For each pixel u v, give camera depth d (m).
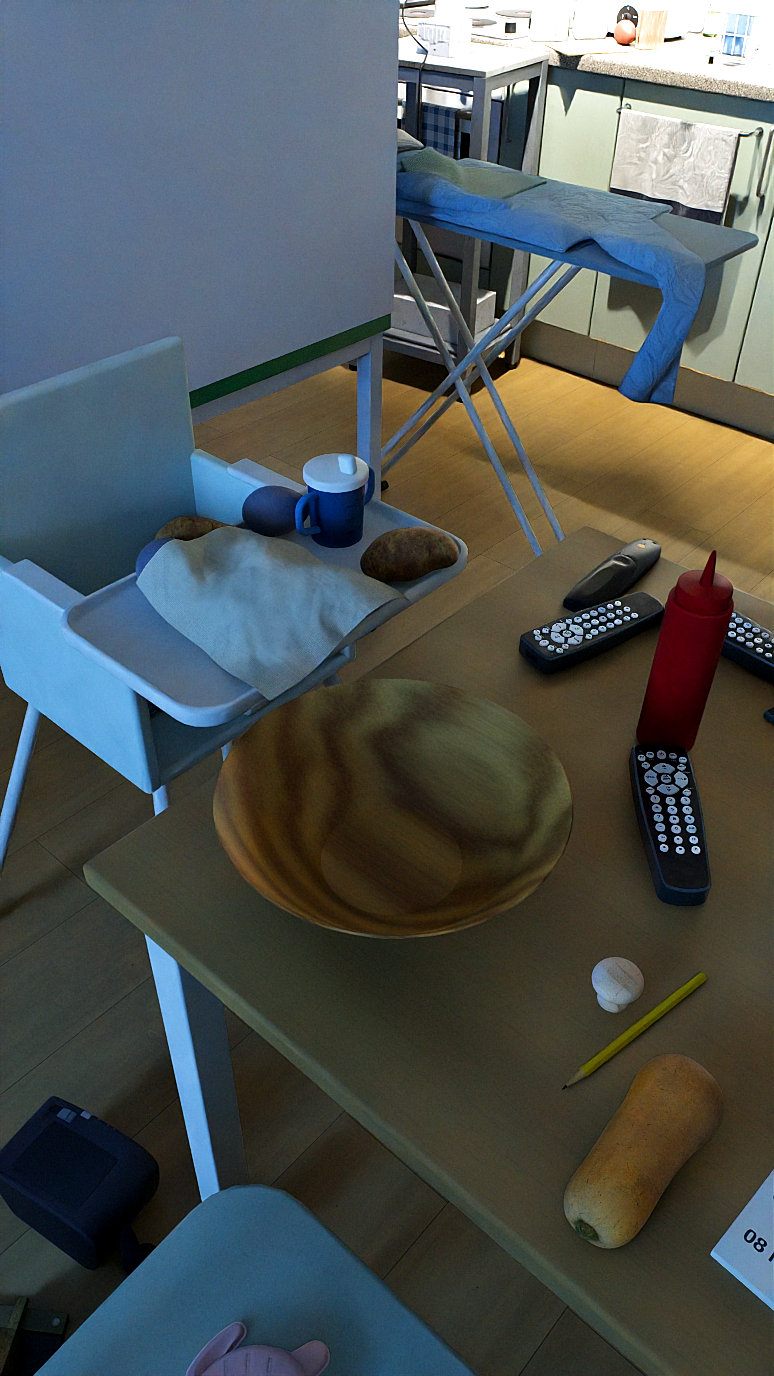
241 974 0.791
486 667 1.080
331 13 1.525
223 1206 0.943
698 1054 0.746
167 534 1.148
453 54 2.842
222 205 1.530
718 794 0.945
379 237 1.802
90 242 1.398
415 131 3.234
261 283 1.651
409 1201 1.395
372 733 0.928
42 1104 1.492
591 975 0.795
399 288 3.346
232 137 1.492
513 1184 0.673
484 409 3.253
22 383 1.415
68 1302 1.295
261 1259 0.909
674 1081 0.668
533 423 3.184
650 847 0.869
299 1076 1.531
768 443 3.105
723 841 0.901
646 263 1.686
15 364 1.395
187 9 1.355
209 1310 0.877
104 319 1.467
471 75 2.726
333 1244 0.919
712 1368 0.595
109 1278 1.317
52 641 1.193
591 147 3.006
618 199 2.021
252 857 0.803
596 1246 0.645
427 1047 0.747
